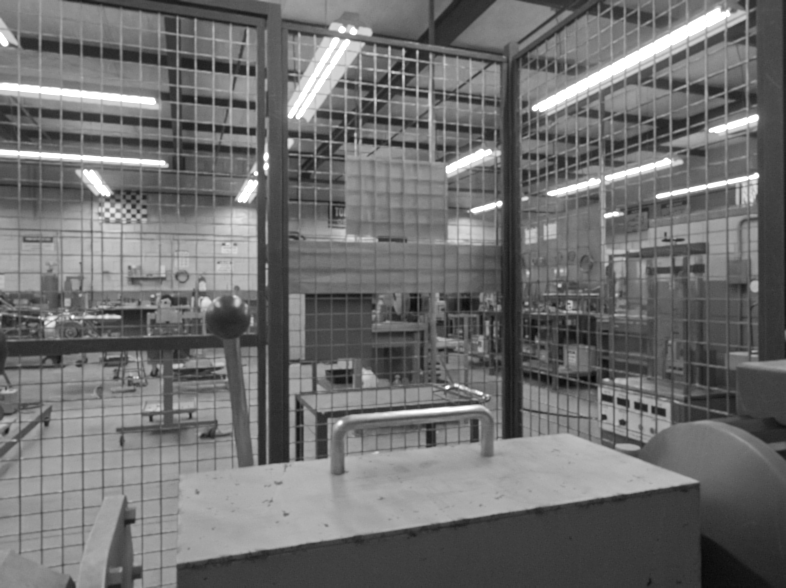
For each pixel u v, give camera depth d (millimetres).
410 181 1926
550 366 7082
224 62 7705
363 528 357
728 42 7087
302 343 9327
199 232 12501
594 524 408
